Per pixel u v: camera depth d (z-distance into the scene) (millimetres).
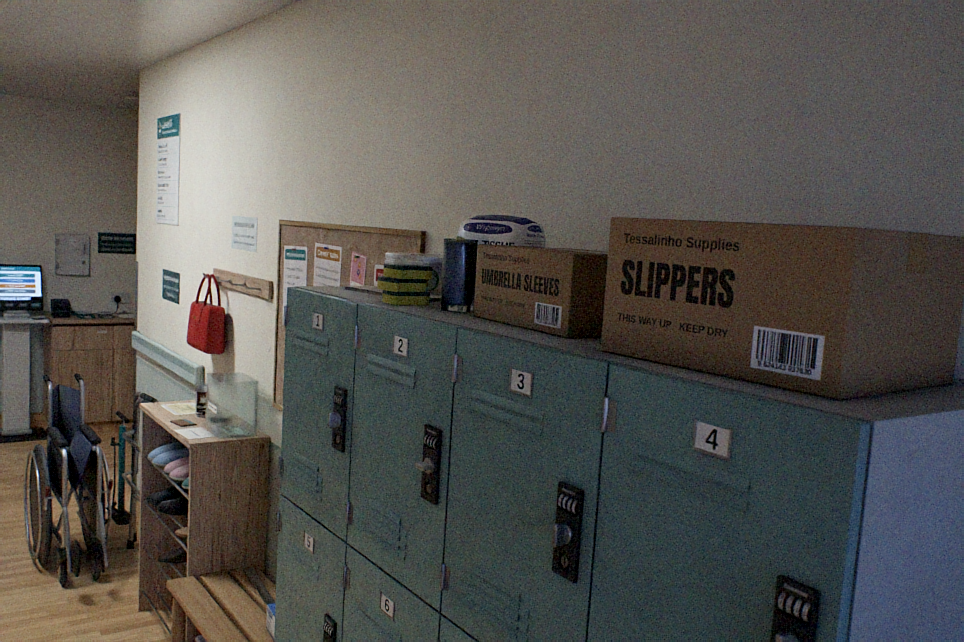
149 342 4775
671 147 1704
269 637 2875
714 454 1050
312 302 2008
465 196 2297
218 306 3790
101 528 4138
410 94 2523
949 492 1012
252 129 3569
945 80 1269
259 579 3300
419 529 1626
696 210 1655
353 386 1845
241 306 3704
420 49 2474
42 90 6280
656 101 1735
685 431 1089
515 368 1376
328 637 1945
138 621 3881
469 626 1493
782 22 1493
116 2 3372
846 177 1400
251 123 3577
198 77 4144
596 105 1878
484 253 1651
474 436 1473
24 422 6760
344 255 2863
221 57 3870
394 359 1695
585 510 1245
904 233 1058
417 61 2489
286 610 2161
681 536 1097
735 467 1027
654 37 1737
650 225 1224
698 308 1163
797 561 959
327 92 2980
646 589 1148
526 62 2076
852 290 999
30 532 4833
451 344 1527
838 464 917
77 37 4148
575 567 1255
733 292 1120
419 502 1625
